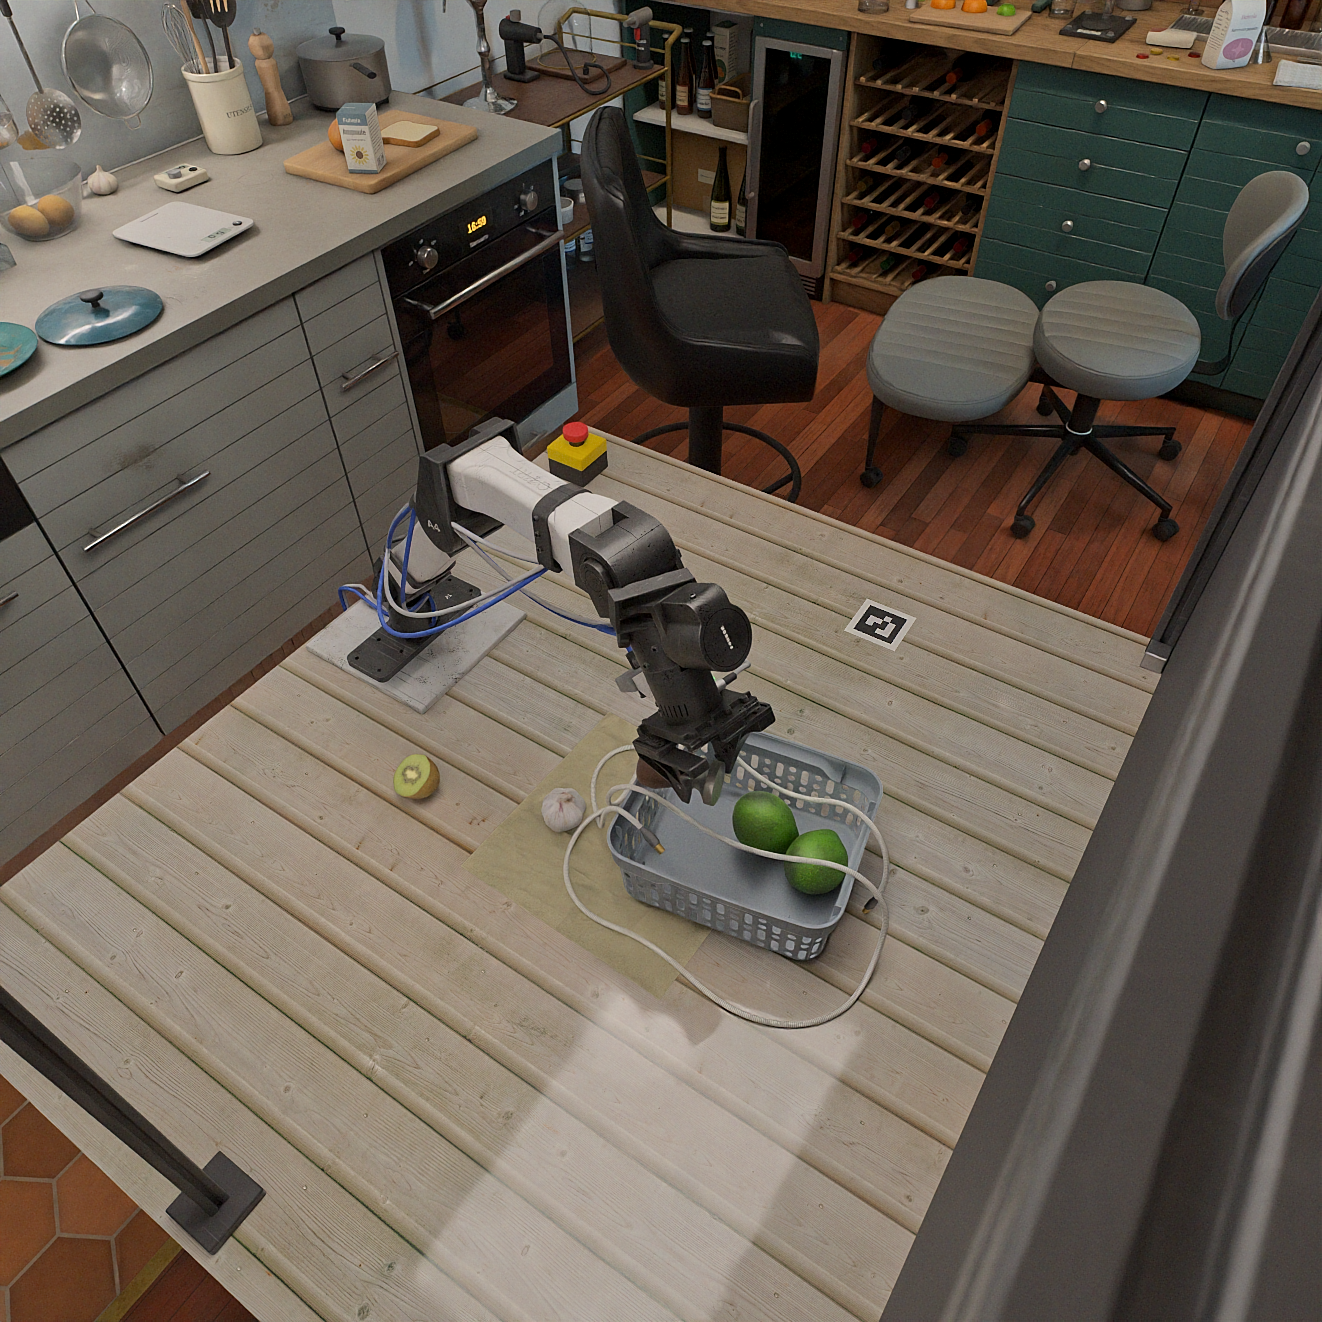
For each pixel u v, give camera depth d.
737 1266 0.852
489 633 1.360
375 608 1.387
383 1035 0.993
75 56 2.011
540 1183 0.899
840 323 3.474
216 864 1.130
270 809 1.180
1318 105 2.424
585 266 3.445
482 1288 0.844
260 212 2.015
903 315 2.770
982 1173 0.531
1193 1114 0.110
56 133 1.986
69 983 1.035
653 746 0.932
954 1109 0.938
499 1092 0.954
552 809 1.129
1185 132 2.632
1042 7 2.863
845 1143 0.919
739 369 1.888
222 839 1.153
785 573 1.450
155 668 1.962
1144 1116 0.103
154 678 1.970
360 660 1.316
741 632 0.835
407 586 1.217
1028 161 2.886
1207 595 1.074
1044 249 3.012
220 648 2.082
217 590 2.015
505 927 1.072
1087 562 2.611
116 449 1.711
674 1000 1.014
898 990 1.018
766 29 3.068
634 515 0.871
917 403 2.512
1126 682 1.298
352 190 2.083
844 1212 0.880
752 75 3.199
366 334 2.078
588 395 3.185
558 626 1.382
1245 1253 0.095
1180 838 0.126
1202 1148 0.107
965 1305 0.109
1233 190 2.652
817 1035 0.987
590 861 1.124
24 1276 1.531
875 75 3.167
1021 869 1.112
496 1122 0.935
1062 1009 0.518
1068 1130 0.102
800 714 1.269
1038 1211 0.097
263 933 1.071
